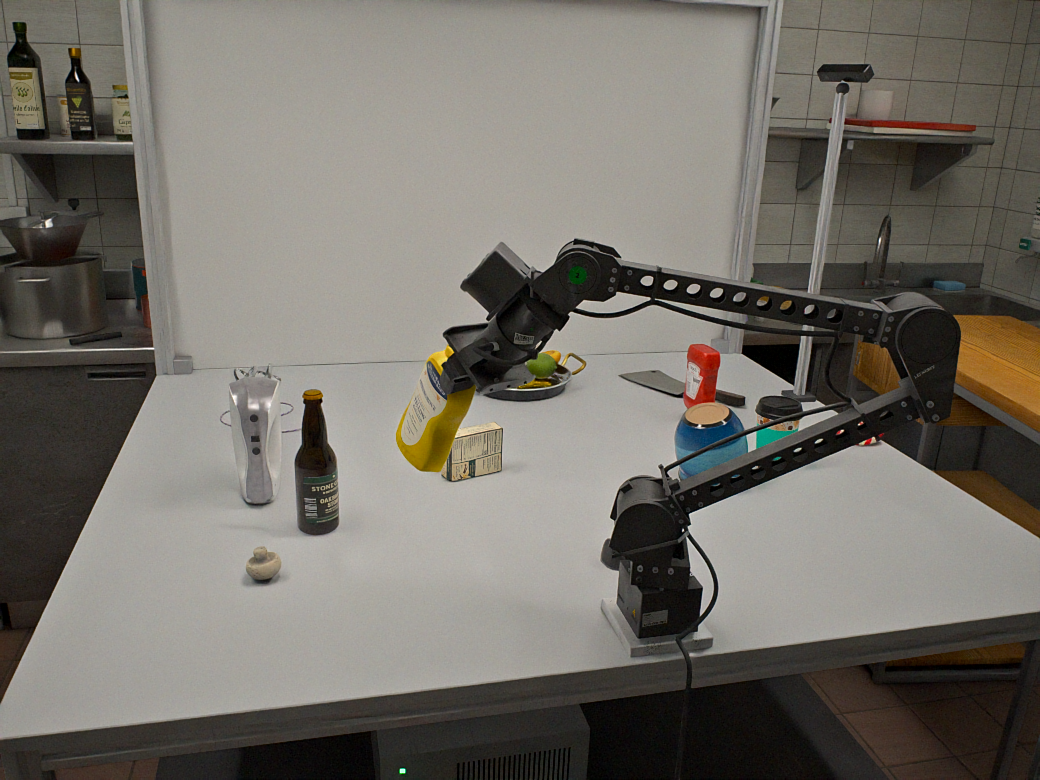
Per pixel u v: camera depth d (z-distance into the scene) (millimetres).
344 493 1509
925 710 2397
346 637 1116
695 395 1866
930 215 3386
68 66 2593
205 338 2108
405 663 1070
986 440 2779
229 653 1075
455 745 1631
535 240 2220
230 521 1398
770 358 3099
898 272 3346
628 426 1862
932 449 3034
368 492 1516
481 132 2101
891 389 2425
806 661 1173
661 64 2148
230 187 2009
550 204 2199
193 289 2064
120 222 2768
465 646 1107
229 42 1910
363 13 1954
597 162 2192
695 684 1132
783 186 3214
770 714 2021
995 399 1959
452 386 1058
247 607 1171
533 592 1232
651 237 2291
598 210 2233
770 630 1162
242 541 1339
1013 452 3119
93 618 1132
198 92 1928
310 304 2140
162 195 1980
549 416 1902
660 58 2143
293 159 2021
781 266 3304
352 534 1373
